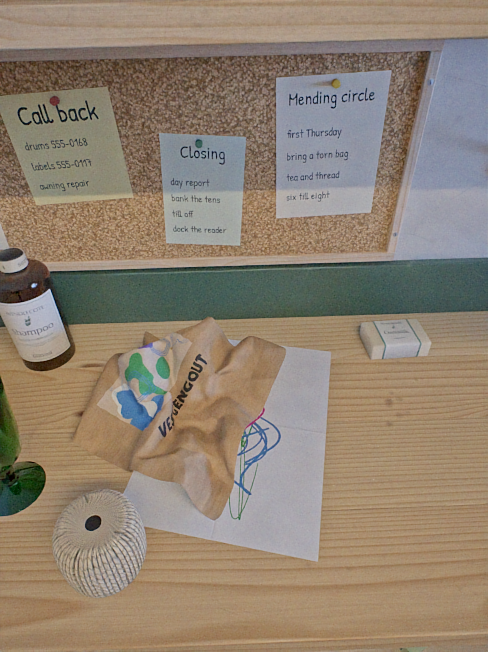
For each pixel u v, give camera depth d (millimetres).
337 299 672
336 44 459
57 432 526
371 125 516
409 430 519
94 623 369
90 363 620
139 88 485
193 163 538
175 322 690
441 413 538
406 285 659
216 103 497
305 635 359
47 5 269
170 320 688
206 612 374
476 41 475
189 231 597
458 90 505
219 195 565
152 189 558
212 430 518
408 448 499
